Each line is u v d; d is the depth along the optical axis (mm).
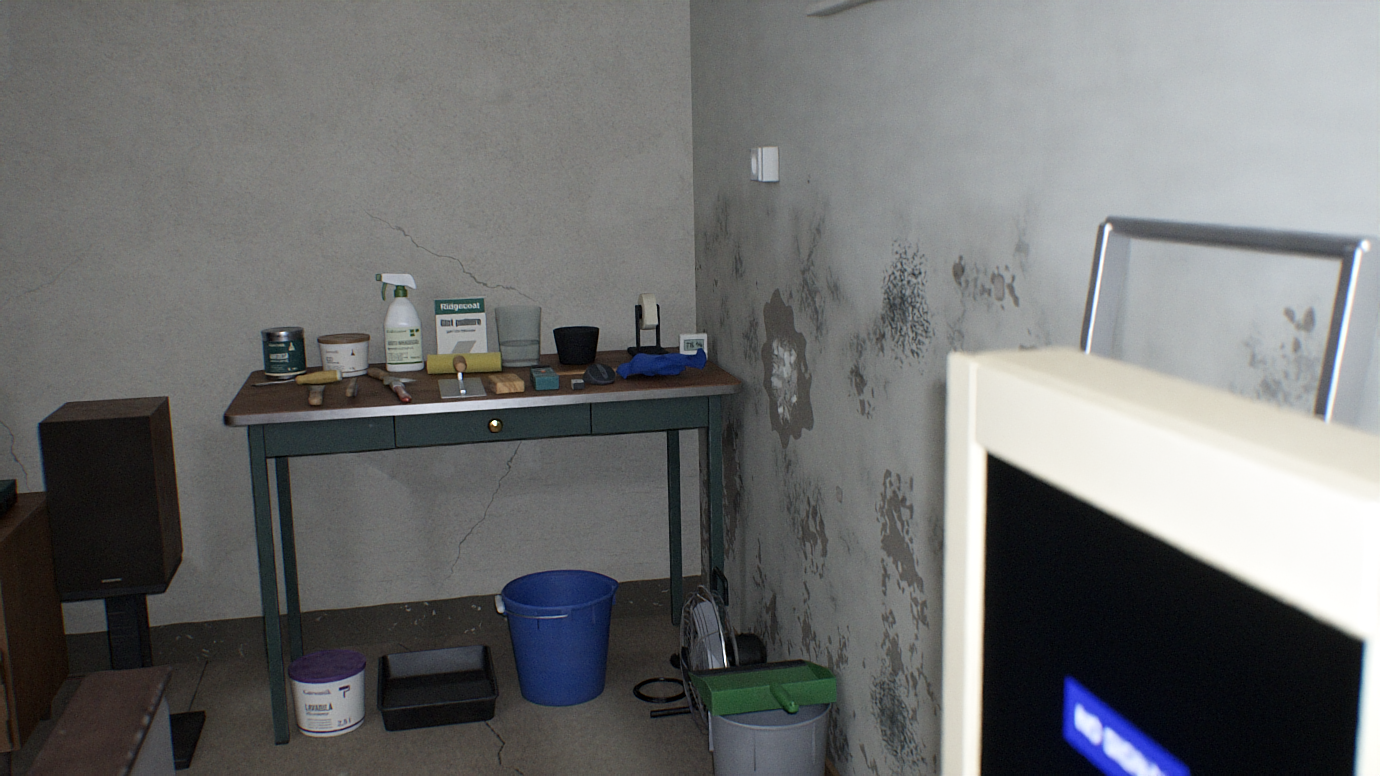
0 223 3127
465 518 3505
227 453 3338
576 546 3588
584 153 3405
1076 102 1510
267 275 3283
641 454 3583
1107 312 1421
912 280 2027
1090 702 666
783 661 2638
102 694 1789
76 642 3337
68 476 2661
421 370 3231
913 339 2038
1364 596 458
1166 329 1359
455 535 3507
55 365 3210
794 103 2566
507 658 3385
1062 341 1576
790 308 2675
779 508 2848
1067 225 1547
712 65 3197
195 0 3136
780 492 2832
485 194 3367
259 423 2737
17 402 3205
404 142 3300
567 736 2925
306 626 3461
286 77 3212
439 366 3154
